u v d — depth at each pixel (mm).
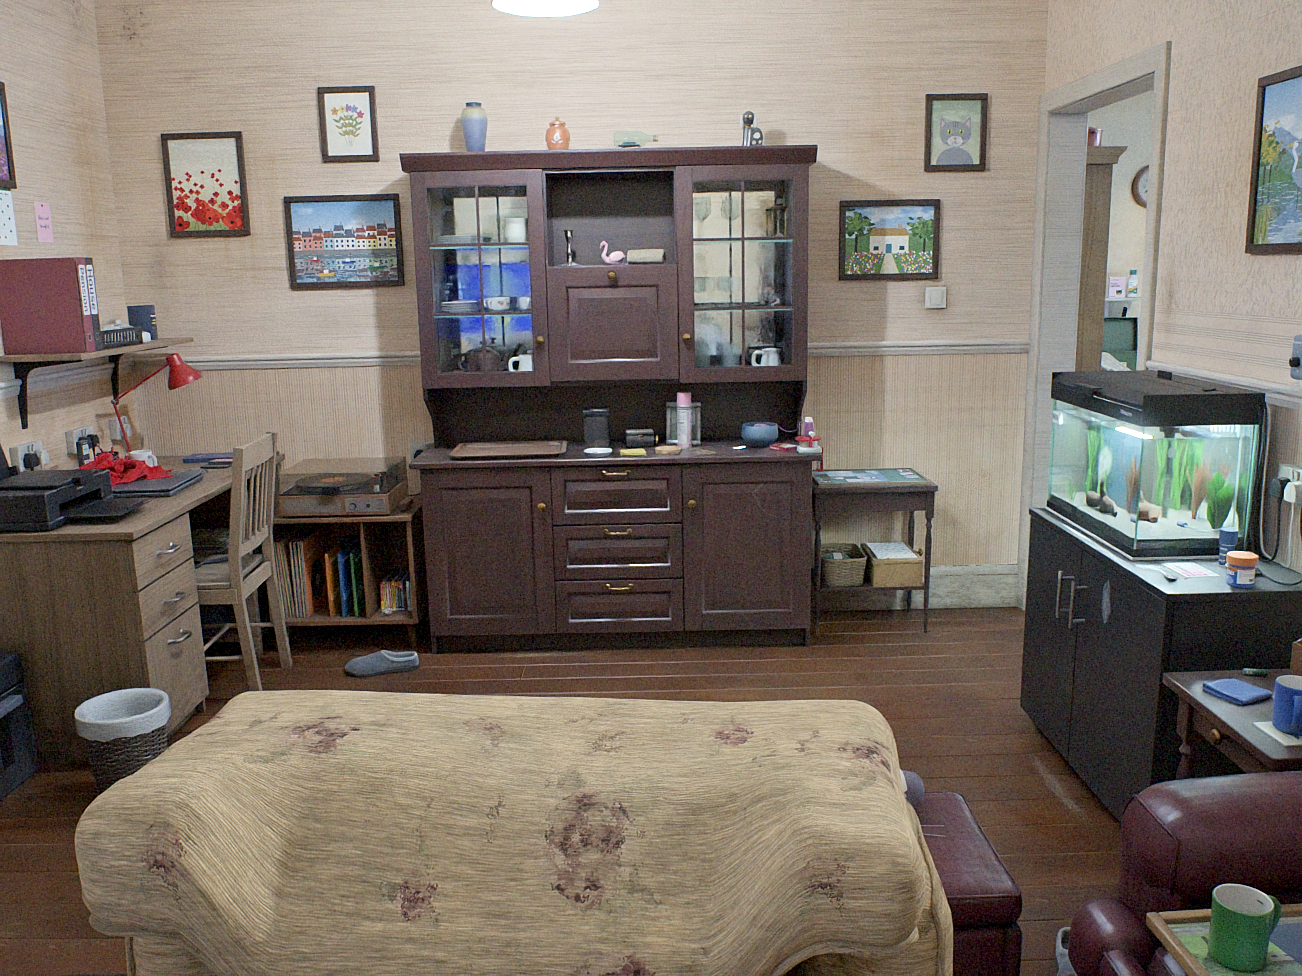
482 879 1047
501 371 4107
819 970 1121
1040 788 3028
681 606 4151
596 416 4171
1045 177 4227
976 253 4358
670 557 4112
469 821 1080
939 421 4497
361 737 1162
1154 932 1586
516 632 4169
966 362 4448
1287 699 2020
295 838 1068
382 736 1166
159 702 3106
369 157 4251
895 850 967
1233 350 2908
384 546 4477
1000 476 4547
